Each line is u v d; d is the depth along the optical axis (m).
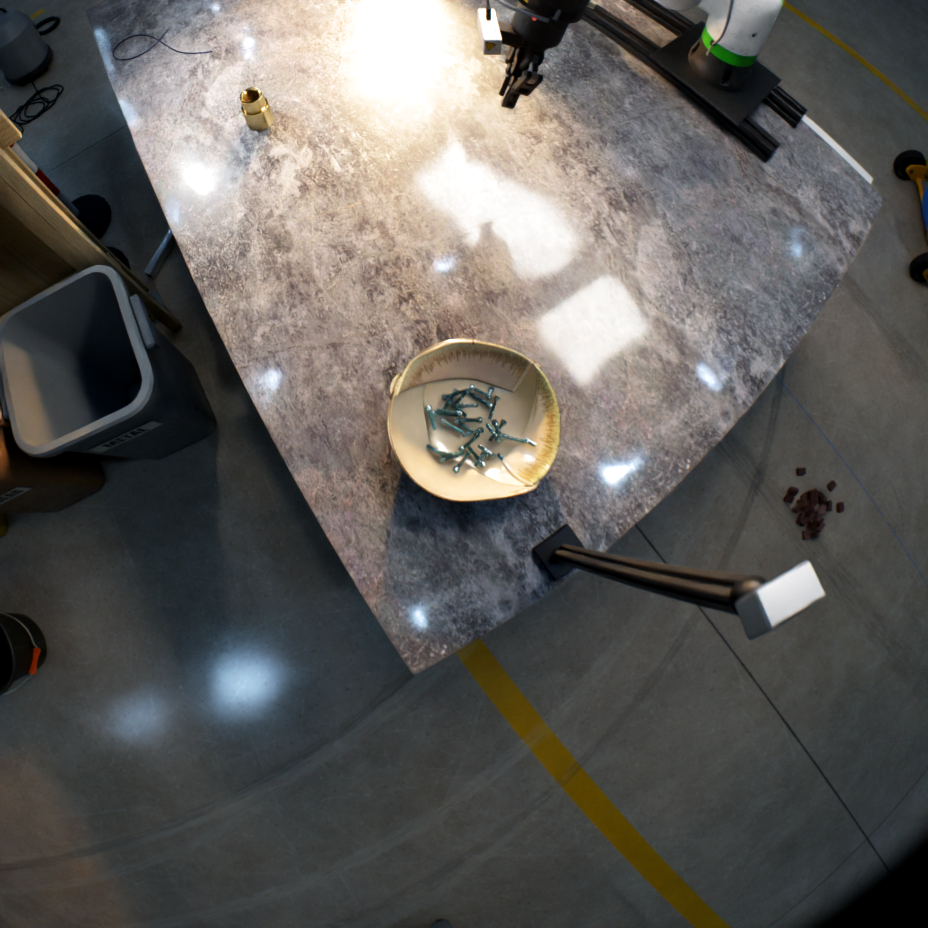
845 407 1.026
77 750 0.873
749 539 0.931
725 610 0.176
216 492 1.392
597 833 0.492
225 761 0.857
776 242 0.695
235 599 1.184
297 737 0.895
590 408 0.639
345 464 0.671
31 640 1.060
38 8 3.483
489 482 0.591
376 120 1.037
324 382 0.750
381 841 0.630
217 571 1.242
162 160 1.087
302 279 0.861
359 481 0.652
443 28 1.171
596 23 1.074
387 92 1.078
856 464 0.905
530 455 0.595
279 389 0.756
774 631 0.721
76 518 1.385
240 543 1.287
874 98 1.639
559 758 0.708
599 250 0.779
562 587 1.035
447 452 0.630
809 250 0.665
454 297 0.790
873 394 1.001
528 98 0.998
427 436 0.660
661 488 0.542
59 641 1.123
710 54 0.843
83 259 1.385
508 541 0.559
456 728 0.845
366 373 0.746
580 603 0.992
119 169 2.267
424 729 0.861
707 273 0.705
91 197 2.159
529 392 0.650
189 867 0.589
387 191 0.932
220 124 1.116
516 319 0.746
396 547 0.587
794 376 1.159
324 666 1.028
